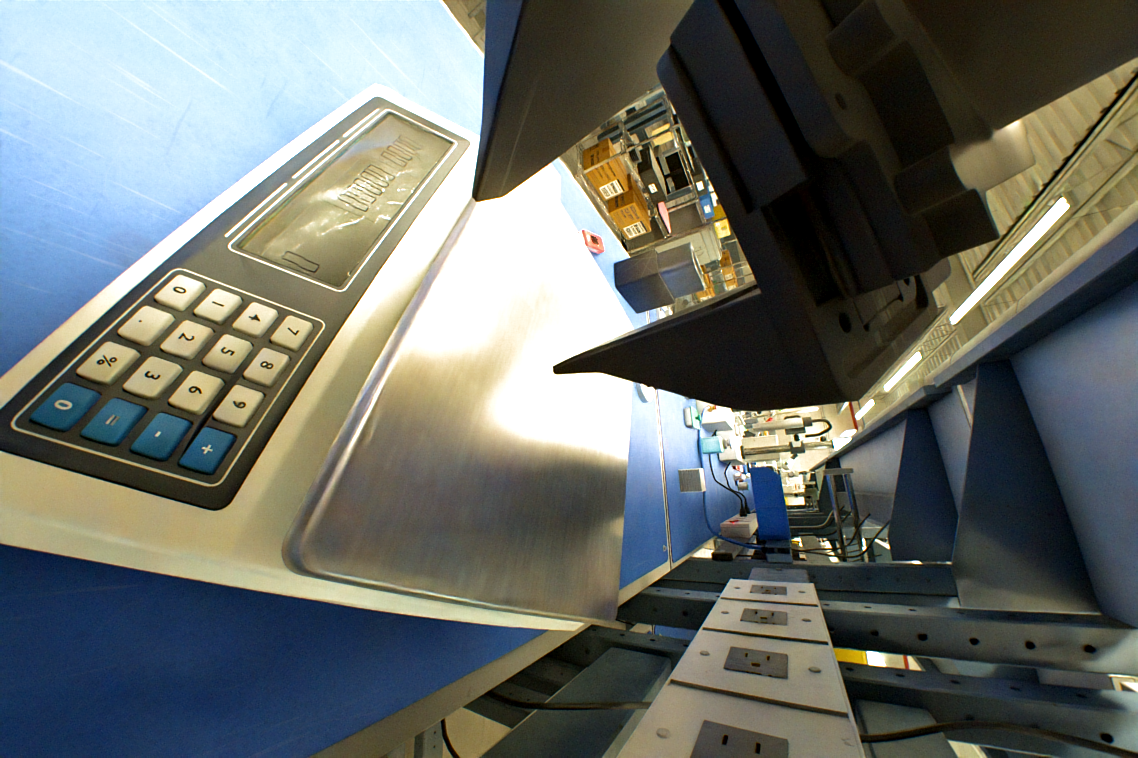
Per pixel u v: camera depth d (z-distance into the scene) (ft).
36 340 0.408
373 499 0.384
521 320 0.696
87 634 0.401
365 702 0.674
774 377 0.180
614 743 1.032
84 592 0.407
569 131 0.350
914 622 1.340
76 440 0.312
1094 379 1.031
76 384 0.330
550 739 1.031
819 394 0.165
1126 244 0.739
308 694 0.596
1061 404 1.185
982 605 1.289
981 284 11.670
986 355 1.391
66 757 0.363
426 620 0.830
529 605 0.569
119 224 0.492
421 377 0.470
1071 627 1.103
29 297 0.407
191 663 0.479
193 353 0.389
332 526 0.342
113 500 0.307
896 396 31.461
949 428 2.080
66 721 0.370
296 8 0.786
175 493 0.330
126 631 0.431
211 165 0.606
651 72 0.318
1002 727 0.829
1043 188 11.701
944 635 1.281
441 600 0.462
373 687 0.693
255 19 0.701
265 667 0.553
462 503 0.491
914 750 0.918
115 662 0.416
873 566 2.245
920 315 0.211
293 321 0.454
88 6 0.479
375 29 0.994
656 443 2.660
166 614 0.468
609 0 0.233
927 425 2.323
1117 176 8.810
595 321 1.013
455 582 0.455
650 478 2.410
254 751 0.514
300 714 0.578
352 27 0.923
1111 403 0.984
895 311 0.195
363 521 0.370
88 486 0.303
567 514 0.715
